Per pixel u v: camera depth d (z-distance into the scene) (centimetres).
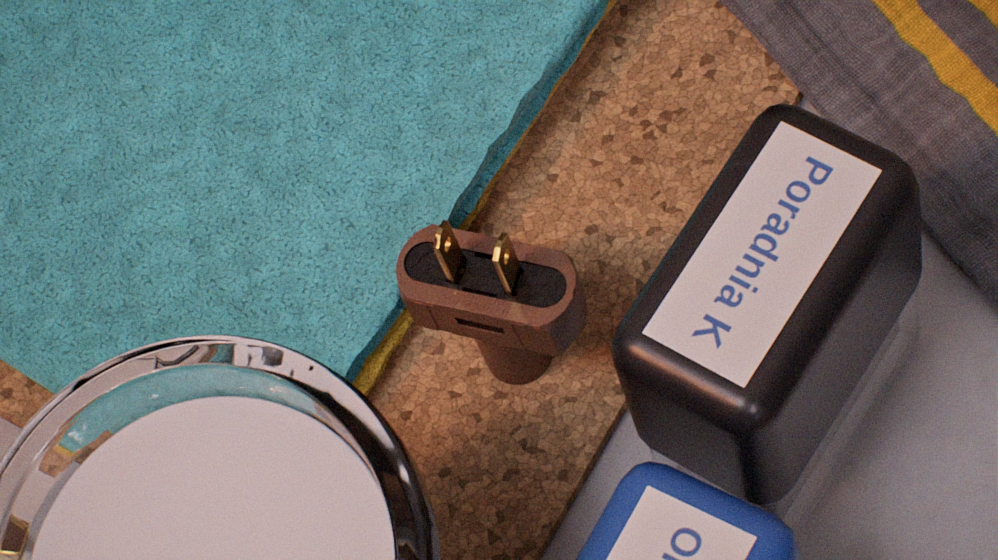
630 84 52.9
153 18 54.1
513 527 48.8
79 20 54.5
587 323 50.5
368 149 51.5
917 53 50.8
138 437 42.0
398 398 50.5
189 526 41.1
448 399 50.3
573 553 48.7
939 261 50.0
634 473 40.9
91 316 50.9
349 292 50.0
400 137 51.5
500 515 48.9
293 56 52.9
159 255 51.3
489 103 51.1
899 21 51.0
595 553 40.2
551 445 49.4
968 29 50.8
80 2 54.7
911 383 48.9
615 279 50.8
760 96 52.1
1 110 53.8
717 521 40.0
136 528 41.4
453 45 52.3
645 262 50.9
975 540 47.2
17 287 51.6
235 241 51.1
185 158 52.3
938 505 47.7
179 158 52.3
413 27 52.7
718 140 51.8
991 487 47.6
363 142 51.6
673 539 40.0
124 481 41.7
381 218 50.6
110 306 51.0
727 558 39.6
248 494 41.1
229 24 53.6
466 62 52.0
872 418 48.8
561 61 51.5
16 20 54.9
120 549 41.3
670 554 39.9
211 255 51.0
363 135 51.7
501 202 52.2
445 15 52.6
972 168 49.6
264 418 41.5
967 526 47.4
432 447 49.9
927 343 49.3
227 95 52.8
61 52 54.2
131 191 52.2
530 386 50.1
